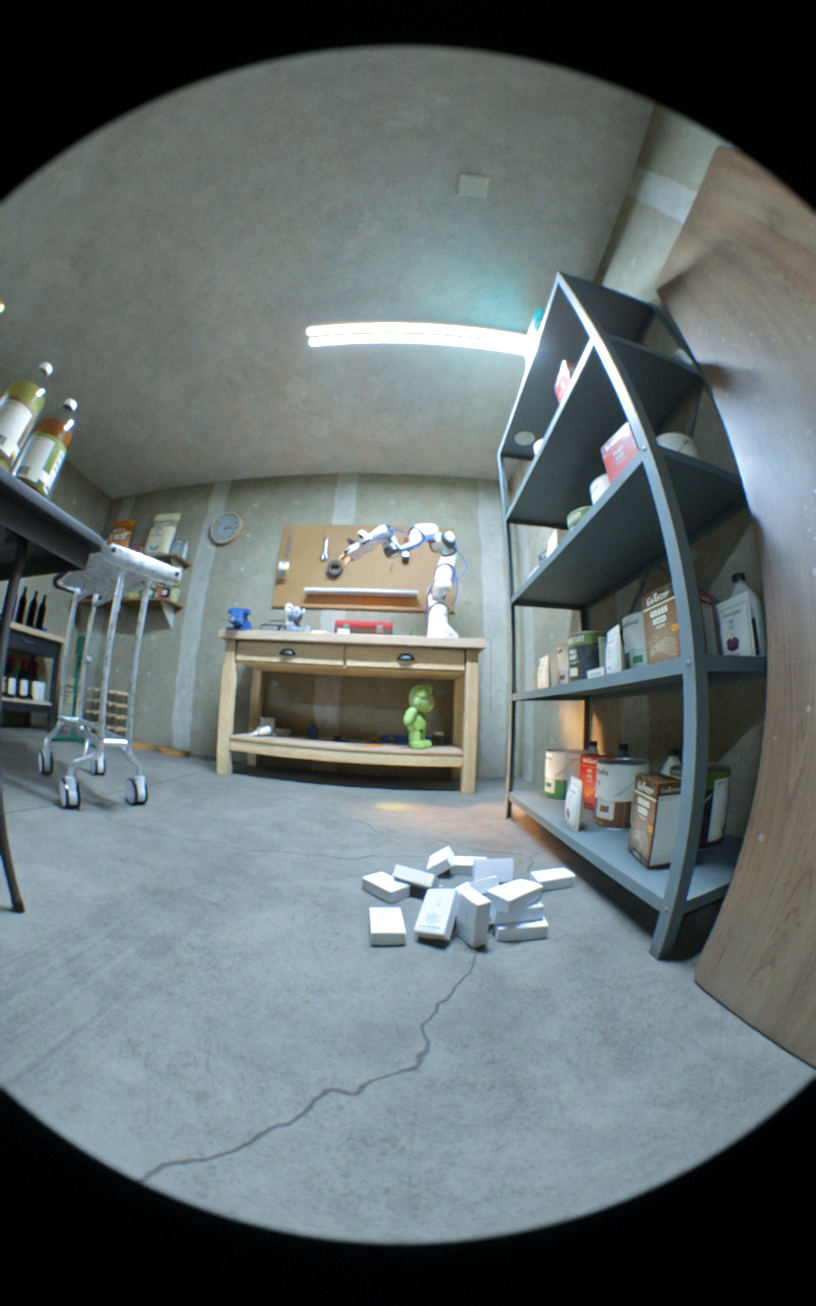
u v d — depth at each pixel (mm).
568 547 1053
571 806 896
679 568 495
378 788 2032
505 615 2703
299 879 788
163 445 2324
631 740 1166
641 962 372
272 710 2570
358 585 2720
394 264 1099
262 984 370
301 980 400
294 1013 318
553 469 1269
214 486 2940
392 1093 185
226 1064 186
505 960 469
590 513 824
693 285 412
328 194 673
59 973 198
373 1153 88
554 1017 299
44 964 193
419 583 2723
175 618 2702
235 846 933
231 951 437
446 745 2362
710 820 567
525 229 813
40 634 1809
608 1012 278
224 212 653
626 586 1254
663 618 684
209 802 1341
